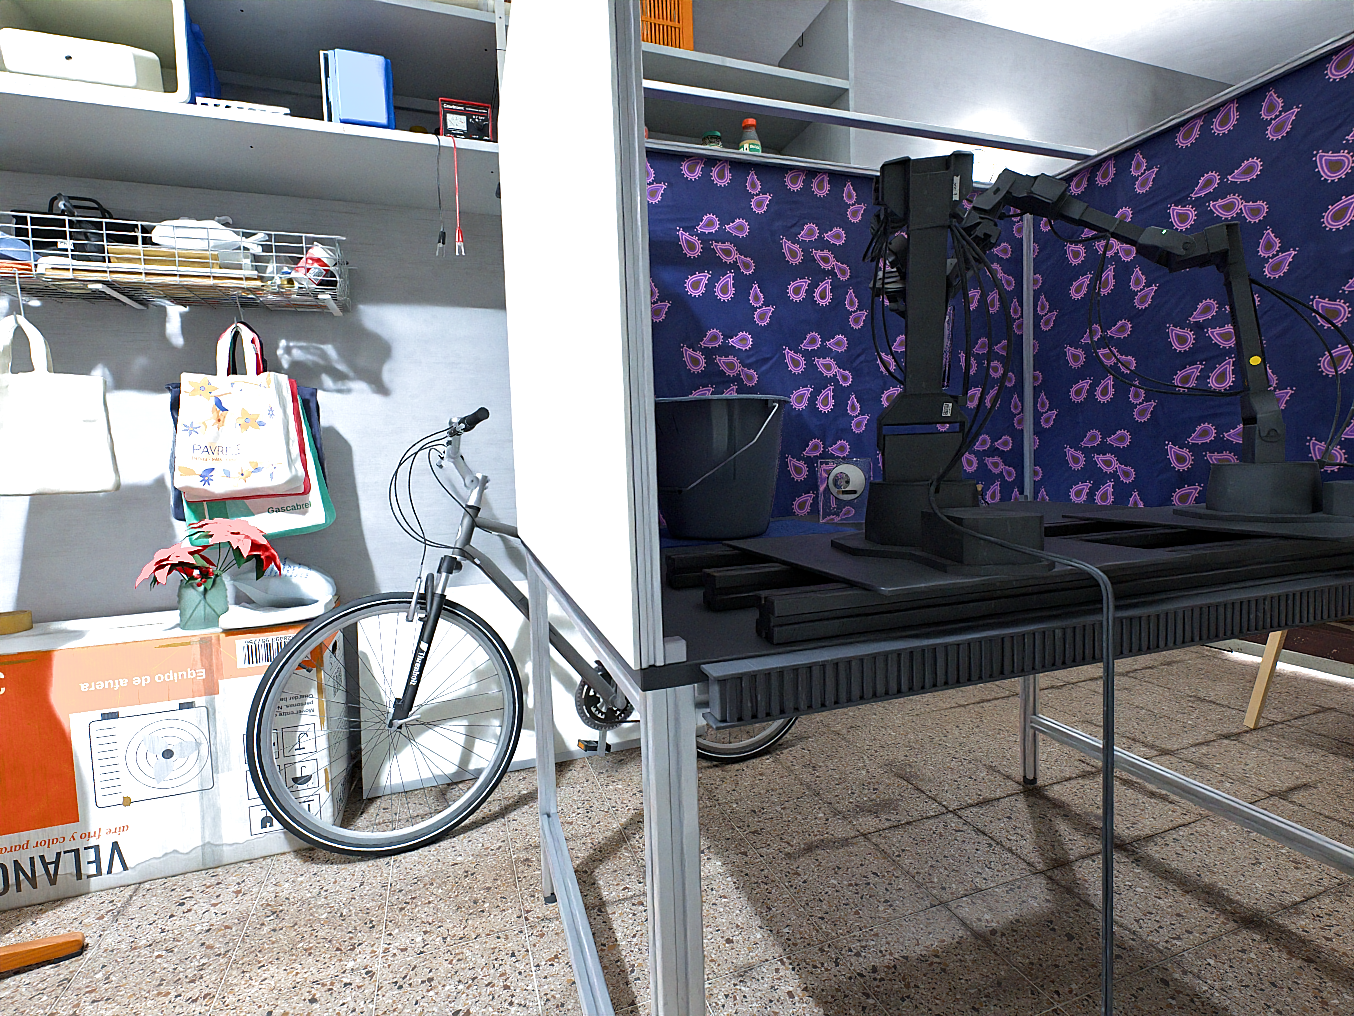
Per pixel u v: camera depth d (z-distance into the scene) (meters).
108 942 1.469
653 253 1.604
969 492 0.758
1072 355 1.849
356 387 2.172
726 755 2.202
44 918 1.557
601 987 1.024
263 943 1.449
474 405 2.301
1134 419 1.690
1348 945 1.337
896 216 0.928
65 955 1.417
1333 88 1.280
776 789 2.039
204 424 1.771
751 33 2.595
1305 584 0.754
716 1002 1.251
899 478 0.797
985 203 1.145
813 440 1.769
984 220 1.154
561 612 2.372
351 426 2.172
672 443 1.253
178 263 1.761
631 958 1.369
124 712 1.646
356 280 2.157
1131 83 3.310
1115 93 3.276
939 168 0.723
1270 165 1.384
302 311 2.108
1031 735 2.001
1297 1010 1.190
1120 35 3.104
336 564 2.175
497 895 1.583
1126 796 1.929
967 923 1.436
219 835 1.731
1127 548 0.747
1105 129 3.264
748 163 1.673
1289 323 1.367
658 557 0.523
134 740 1.655
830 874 1.619
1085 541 0.872
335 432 2.156
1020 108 3.074
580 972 1.055
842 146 2.259
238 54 1.916
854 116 1.509
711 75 2.104
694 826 0.554
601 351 0.571
